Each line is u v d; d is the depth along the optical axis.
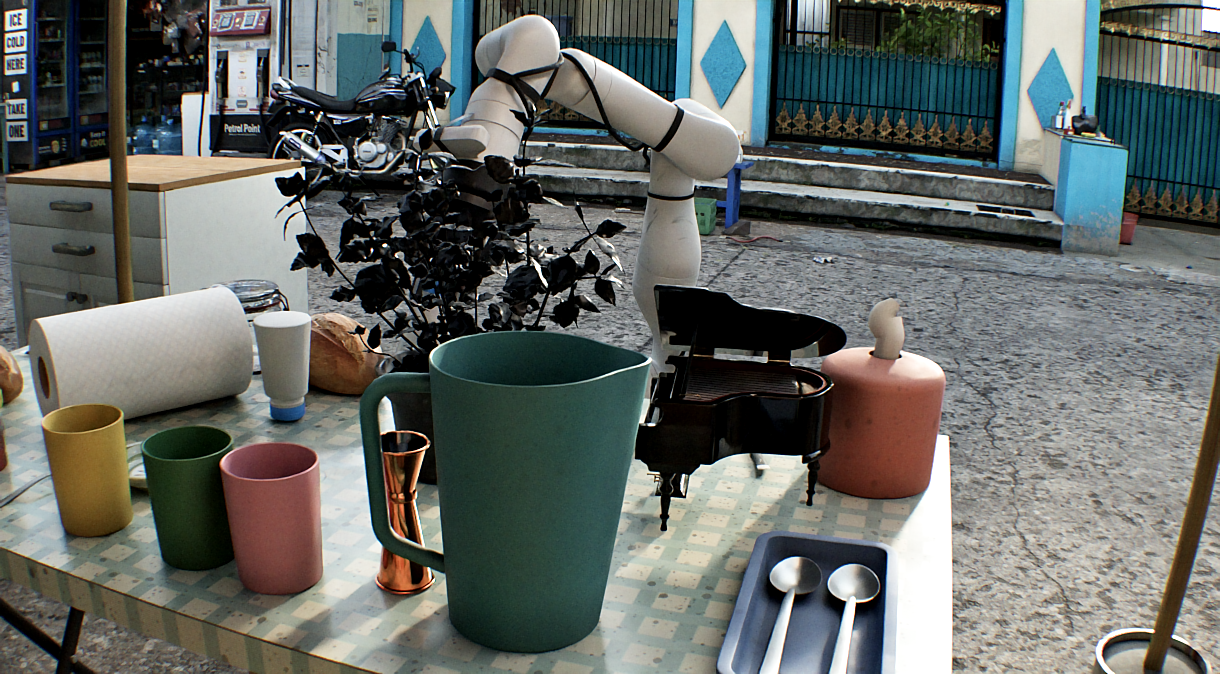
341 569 0.751
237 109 8.274
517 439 0.605
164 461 0.697
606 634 0.682
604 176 7.806
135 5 11.223
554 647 0.658
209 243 2.696
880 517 0.872
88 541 0.754
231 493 0.685
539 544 0.629
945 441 1.056
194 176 2.630
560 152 8.354
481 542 0.633
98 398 0.948
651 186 1.424
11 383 1.040
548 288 0.864
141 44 12.348
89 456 0.743
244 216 2.818
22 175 2.758
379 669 0.625
